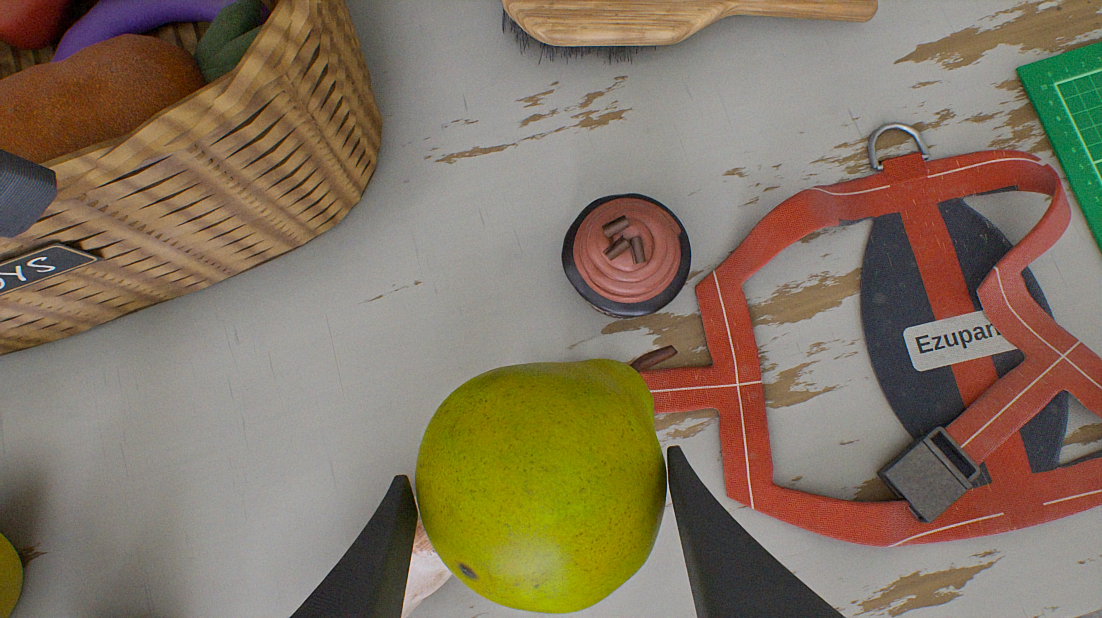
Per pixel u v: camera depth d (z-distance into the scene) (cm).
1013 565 38.8
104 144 27.1
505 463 18.2
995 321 40.6
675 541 39.7
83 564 40.7
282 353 42.6
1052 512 38.9
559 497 18.0
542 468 18.1
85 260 33.5
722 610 15.3
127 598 40.3
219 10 43.4
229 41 40.3
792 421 40.7
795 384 41.0
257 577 40.2
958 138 43.4
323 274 43.4
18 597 39.9
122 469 41.7
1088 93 43.2
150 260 36.8
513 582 18.6
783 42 45.0
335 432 41.6
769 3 42.1
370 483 40.9
